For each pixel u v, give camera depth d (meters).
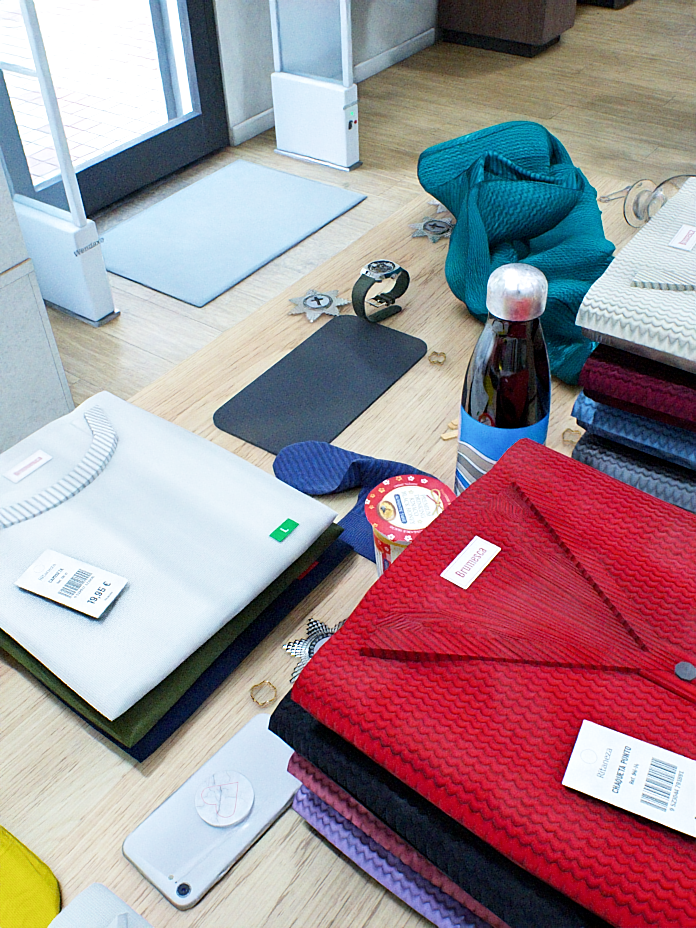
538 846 0.422
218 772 0.619
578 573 0.539
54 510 0.731
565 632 0.507
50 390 2.197
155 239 2.978
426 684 0.488
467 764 0.449
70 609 0.658
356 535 0.794
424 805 0.480
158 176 3.307
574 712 0.466
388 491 0.685
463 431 0.696
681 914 0.393
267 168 3.359
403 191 3.196
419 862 0.510
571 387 0.952
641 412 0.679
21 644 0.644
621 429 0.717
